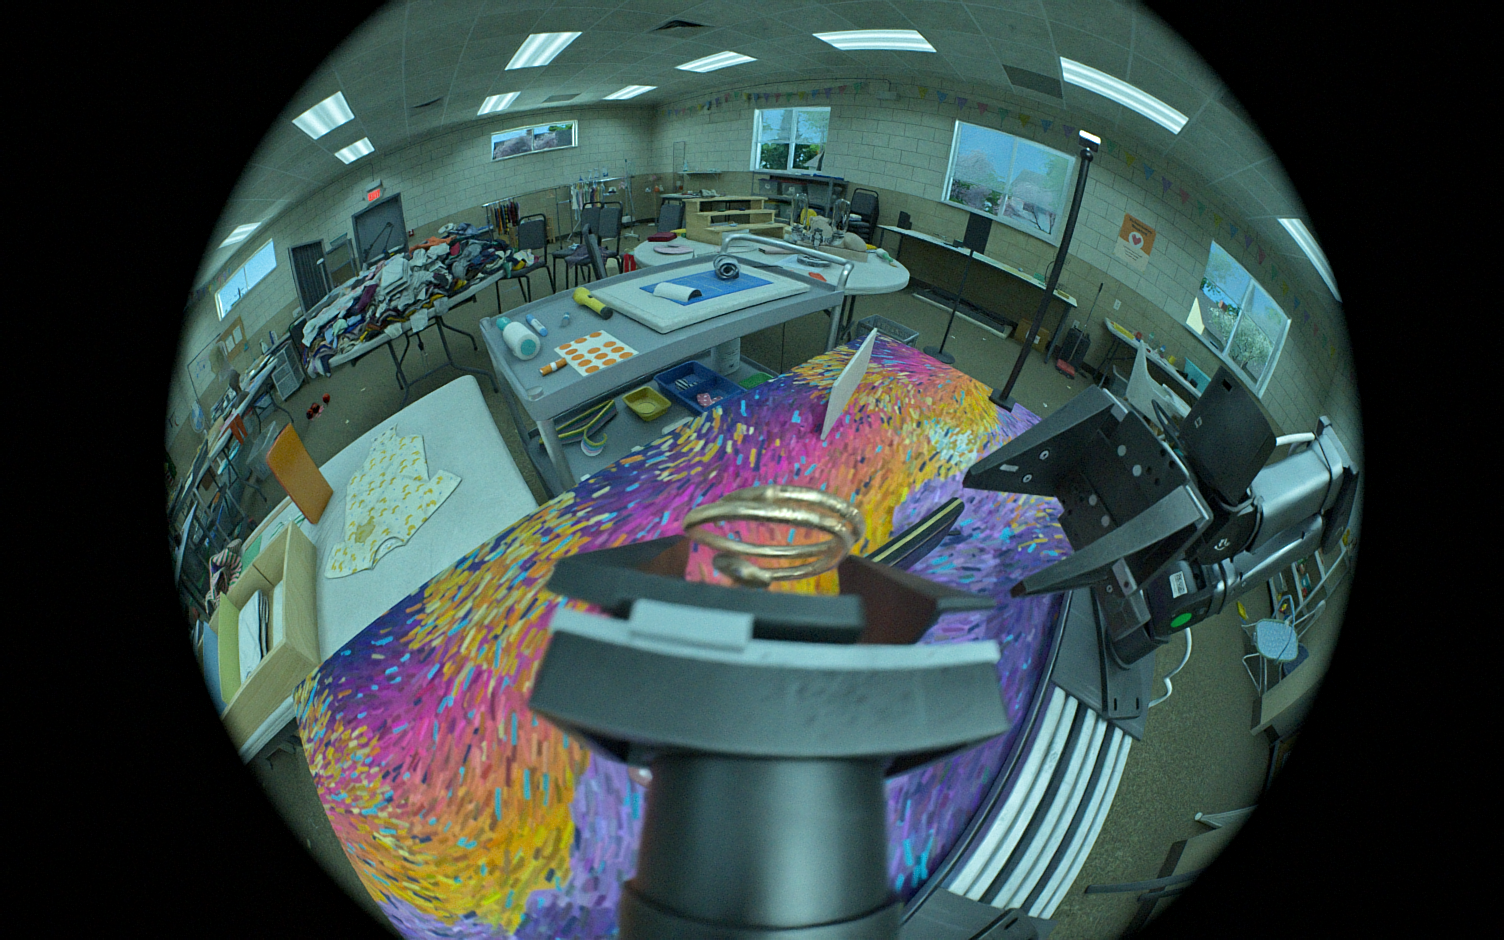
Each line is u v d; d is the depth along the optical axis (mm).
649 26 1607
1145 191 1547
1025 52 1004
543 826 167
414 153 2512
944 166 3126
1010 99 2002
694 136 5146
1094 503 148
